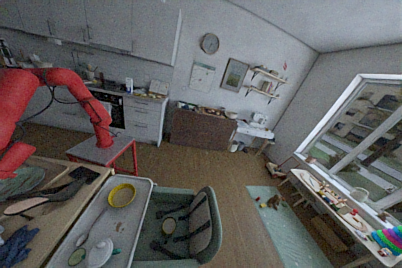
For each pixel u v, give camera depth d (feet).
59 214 1.117
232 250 2.867
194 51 5.438
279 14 4.206
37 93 4.017
